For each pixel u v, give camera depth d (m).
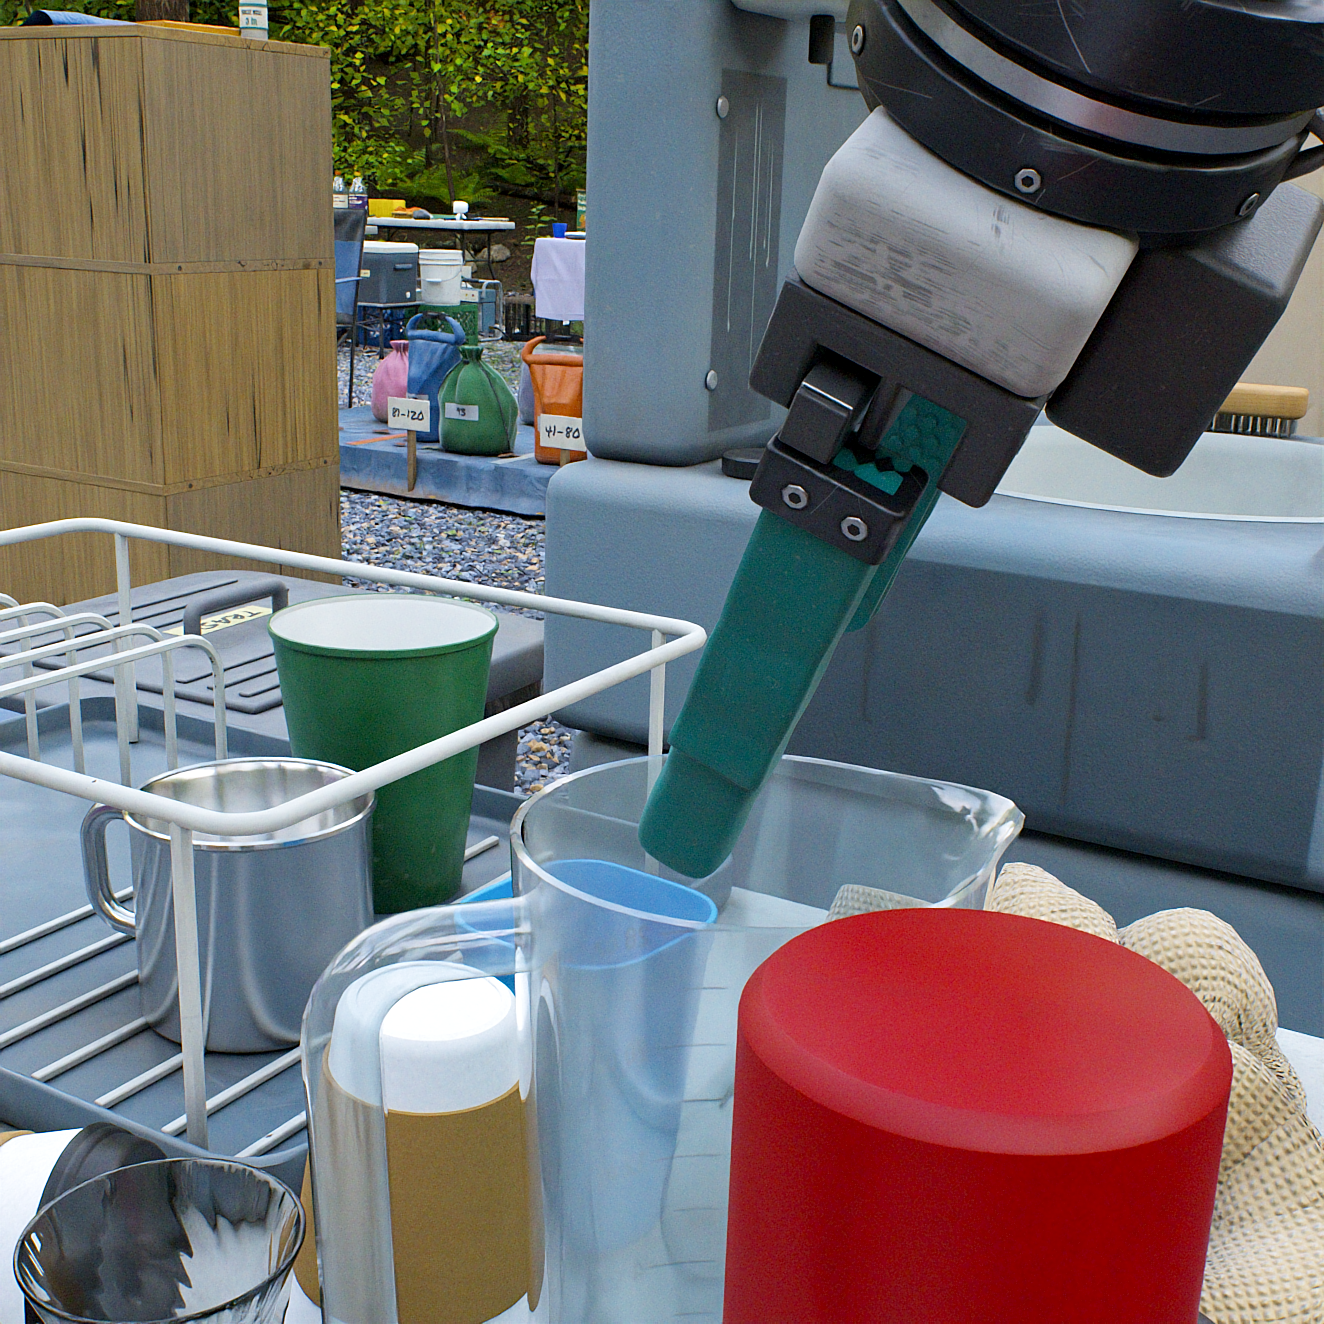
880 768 0.907
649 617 0.703
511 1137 0.399
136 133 2.487
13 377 2.749
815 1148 0.174
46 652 0.705
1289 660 0.784
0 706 1.421
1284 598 0.779
